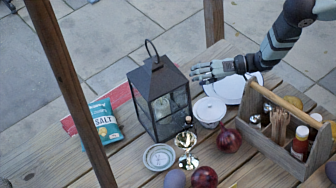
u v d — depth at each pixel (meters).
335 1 1.183
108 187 1.123
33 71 2.846
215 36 2.284
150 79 1.316
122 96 1.972
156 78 1.319
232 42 2.822
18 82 2.798
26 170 1.465
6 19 3.209
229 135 1.377
